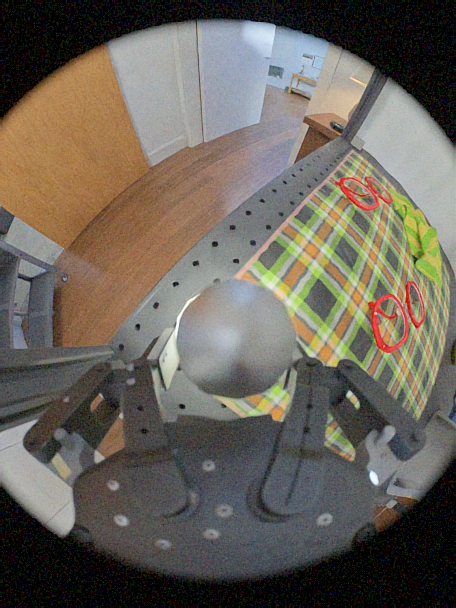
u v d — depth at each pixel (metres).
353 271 0.153
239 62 0.432
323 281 0.151
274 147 1.299
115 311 1.014
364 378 0.051
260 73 0.610
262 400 0.133
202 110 0.905
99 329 0.994
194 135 1.157
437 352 0.132
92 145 0.622
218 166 1.221
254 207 0.165
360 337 0.141
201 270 0.153
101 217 1.141
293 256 0.155
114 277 1.052
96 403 0.904
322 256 0.155
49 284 0.906
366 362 0.137
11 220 1.204
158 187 1.180
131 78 0.332
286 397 0.133
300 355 0.076
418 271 0.157
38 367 0.055
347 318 0.145
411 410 0.118
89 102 0.315
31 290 0.899
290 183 0.173
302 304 0.147
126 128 0.694
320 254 0.156
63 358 0.076
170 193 1.165
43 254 1.101
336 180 0.178
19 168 0.294
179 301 0.148
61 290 1.039
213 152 1.262
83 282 1.048
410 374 0.130
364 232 0.163
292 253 0.155
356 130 0.168
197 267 0.153
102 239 1.104
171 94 0.646
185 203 1.145
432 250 0.146
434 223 0.170
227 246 0.157
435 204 0.136
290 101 1.755
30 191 0.479
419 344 0.137
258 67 0.519
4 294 0.531
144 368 0.069
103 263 1.070
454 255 0.141
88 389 0.052
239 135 1.333
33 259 0.676
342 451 0.118
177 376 0.138
